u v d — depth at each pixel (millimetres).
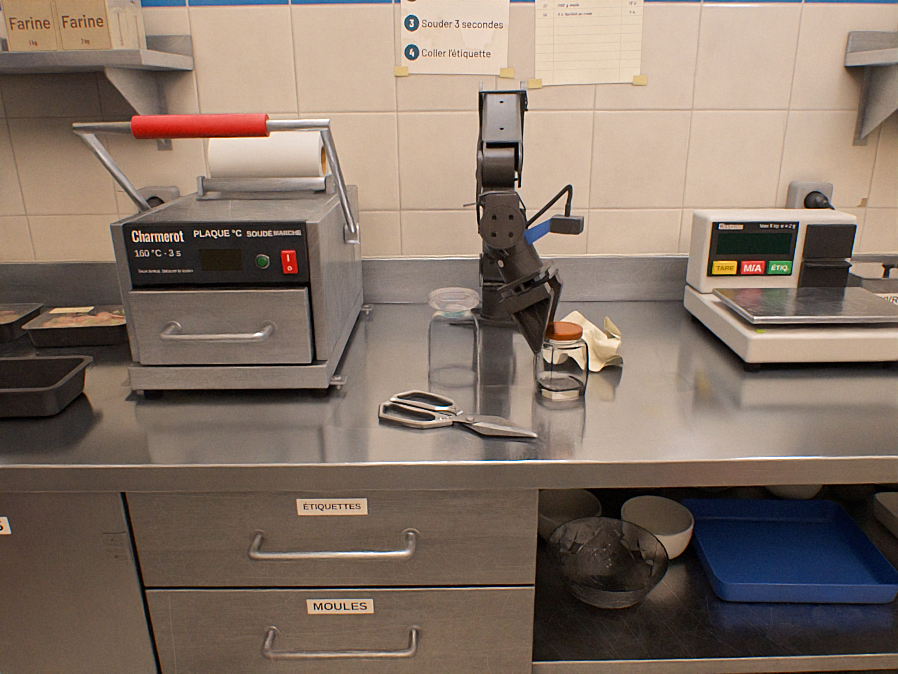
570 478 840
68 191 1409
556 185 1413
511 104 1081
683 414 951
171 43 1307
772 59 1335
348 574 906
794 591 1094
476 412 964
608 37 1319
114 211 1424
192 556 895
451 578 909
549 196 1421
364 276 1459
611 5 1300
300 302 969
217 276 978
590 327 1210
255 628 935
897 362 1114
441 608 925
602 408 972
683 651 1015
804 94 1357
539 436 894
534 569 906
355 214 1326
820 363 1128
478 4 1298
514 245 892
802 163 1402
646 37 1321
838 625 1059
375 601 921
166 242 961
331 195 1207
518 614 930
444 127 1374
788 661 1003
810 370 1099
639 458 837
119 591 913
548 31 1315
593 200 1424
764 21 1312
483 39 1319
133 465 831
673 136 1383
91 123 904
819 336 1081
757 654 1007
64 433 910
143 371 1005
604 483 842
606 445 869
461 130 1376
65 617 928
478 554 897
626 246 1457
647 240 1453
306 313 976
